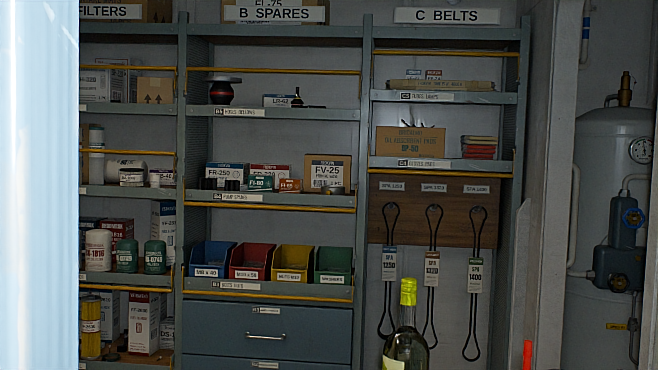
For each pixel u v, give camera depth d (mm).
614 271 2360
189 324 2674
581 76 2862
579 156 2542
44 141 142
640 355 1303
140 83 2789
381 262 3015
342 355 2618
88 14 2634
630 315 2455
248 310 2643
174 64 3044
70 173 154
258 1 2632
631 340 2411
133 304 2851
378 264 3017
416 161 2545
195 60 2783
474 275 2733
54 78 145
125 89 2890
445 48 2875
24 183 135
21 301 136
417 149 2574
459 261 2978
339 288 2616
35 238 140
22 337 137
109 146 3106
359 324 2619
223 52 3016
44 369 145
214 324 2663
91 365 2751
